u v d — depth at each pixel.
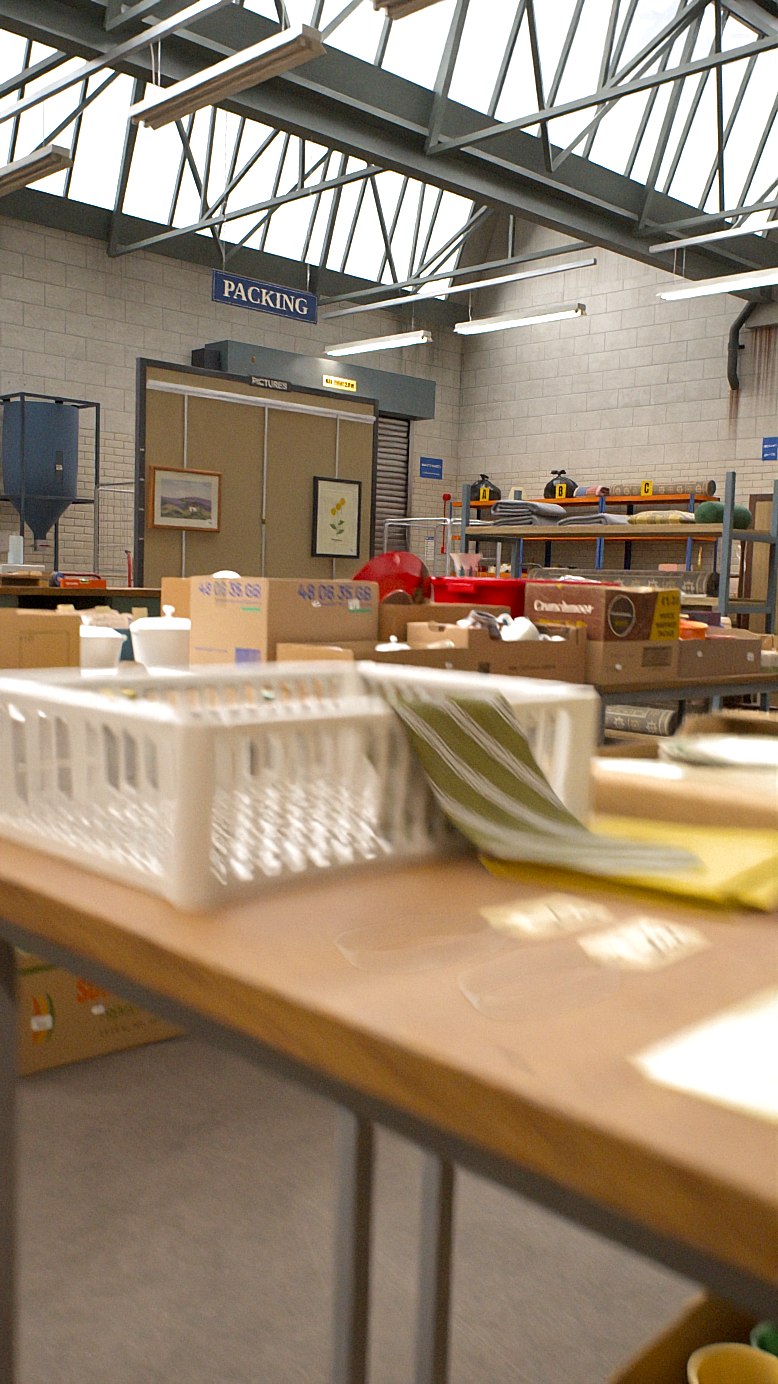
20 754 5.377
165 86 7.508
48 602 5.815
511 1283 1.687
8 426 11.038
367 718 0.705
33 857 0.729
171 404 6.228
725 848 0.763
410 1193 1.926
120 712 0.662
